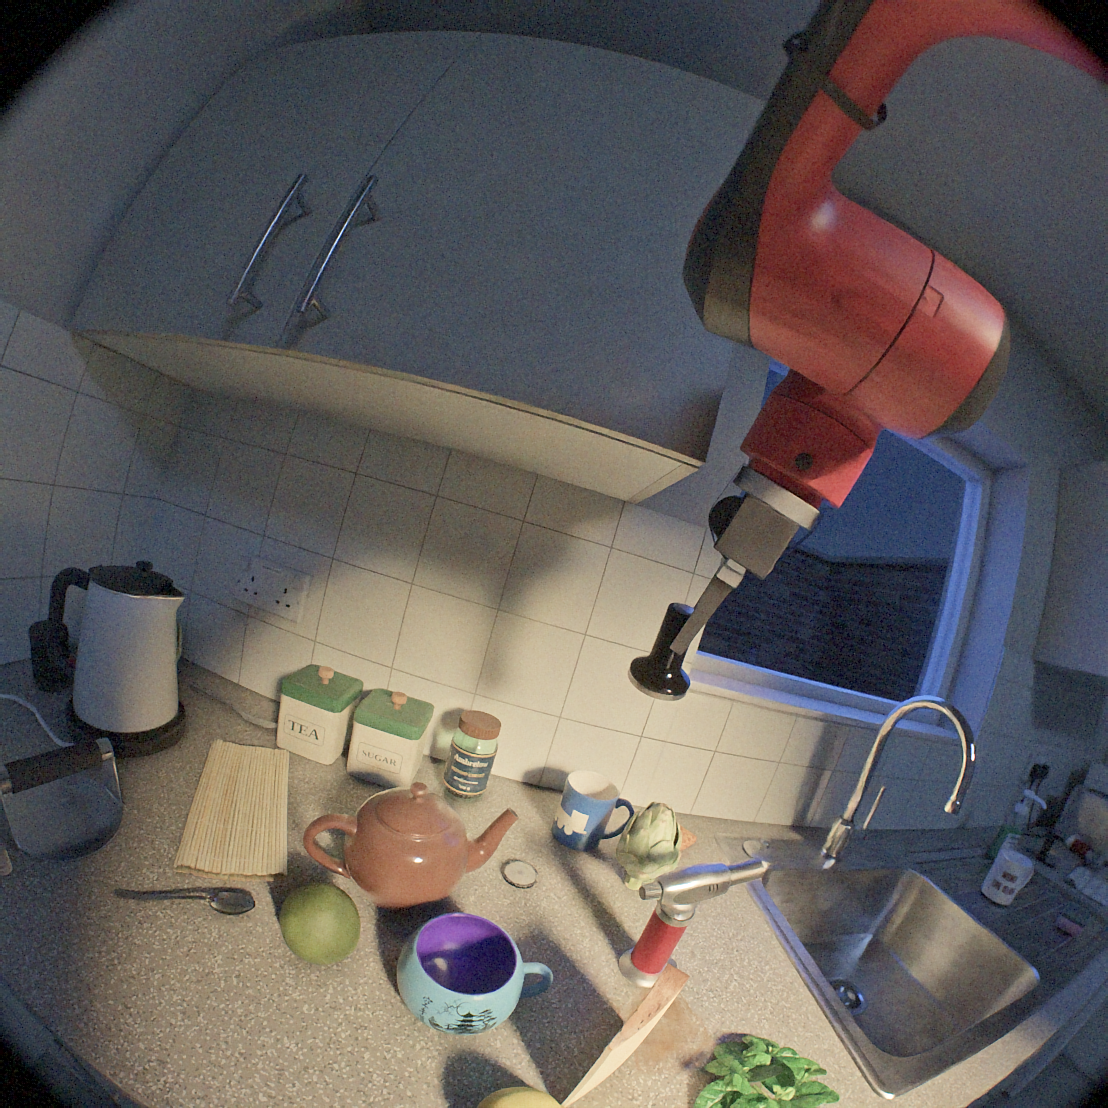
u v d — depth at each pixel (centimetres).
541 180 33.8
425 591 65.0
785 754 71.3
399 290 33.5
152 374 49.1
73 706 31.1
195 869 26.1
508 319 34.5
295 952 22.0
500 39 31.6
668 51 48.1
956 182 49.2
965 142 38.6
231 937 22.0
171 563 60.8
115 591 33.1
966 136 37.2
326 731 52.5
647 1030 21.0
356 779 52.7
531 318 34.6
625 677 68.1
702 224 15.5
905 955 48.8
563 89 33.0
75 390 34.9
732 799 71.0
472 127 32.7
